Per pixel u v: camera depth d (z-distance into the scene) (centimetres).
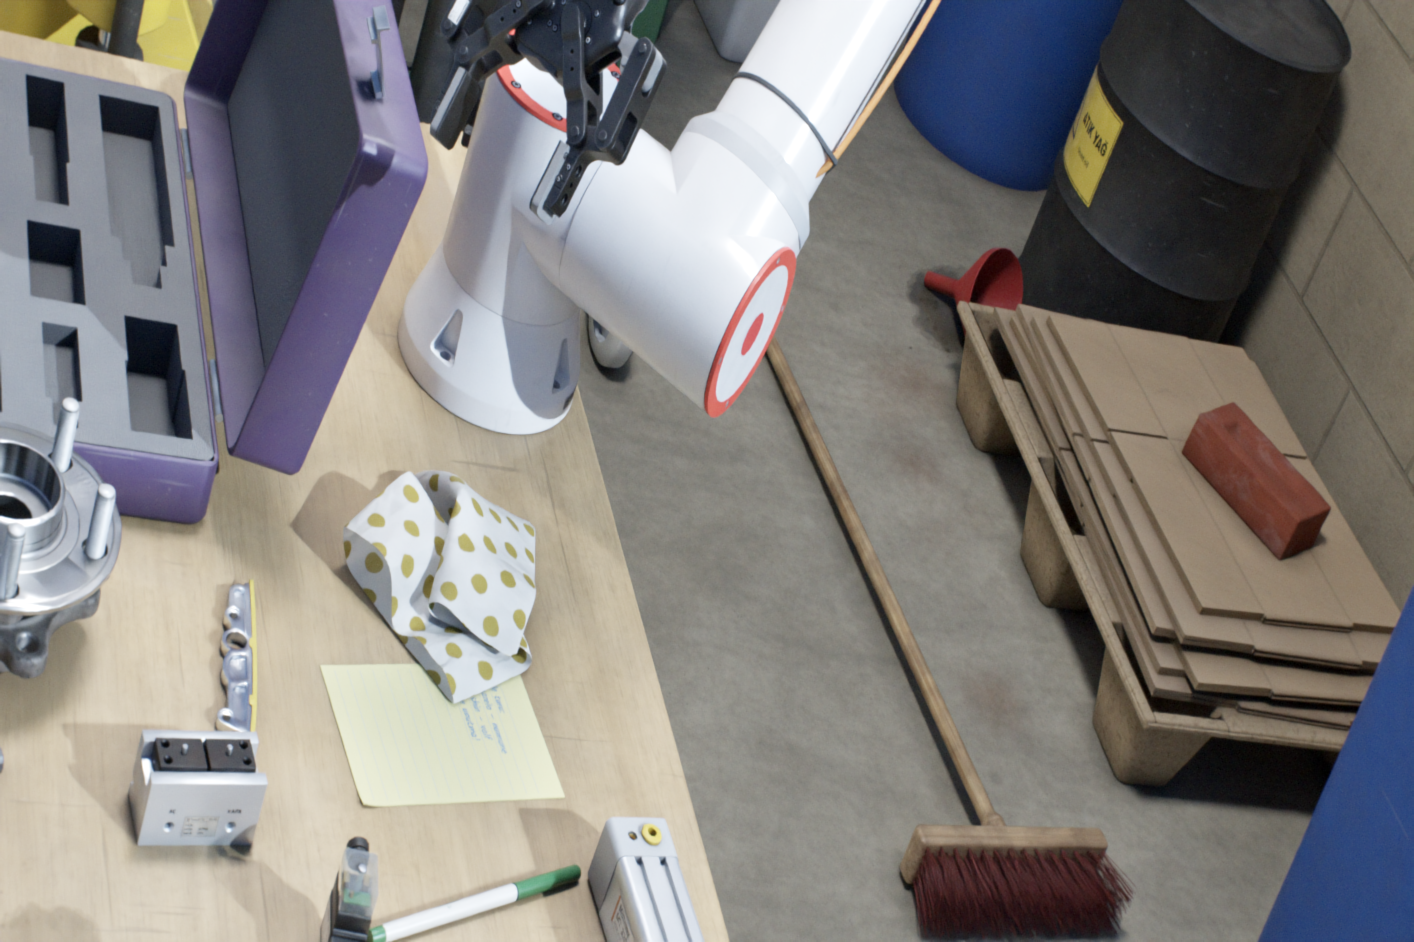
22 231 165.7
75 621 149.2
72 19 298.9
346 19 156.3
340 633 157.9
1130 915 318.2
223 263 171.5
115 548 144.3
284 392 155.3
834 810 309.2
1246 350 429.6
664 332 168.9
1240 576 344.5
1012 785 327.3
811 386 376.1
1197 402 374.9
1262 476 352.9
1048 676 348.0
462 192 175.9
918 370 392.1
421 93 337.3
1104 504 348.5
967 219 434.8
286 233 167.2
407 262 190.1
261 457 157.6
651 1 347.7
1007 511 373.7
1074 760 336.6
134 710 146.1
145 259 173.6
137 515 157.3
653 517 336.8
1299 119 389.3
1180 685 331.6
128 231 175.1
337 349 154.7
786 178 170.6
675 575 329.7
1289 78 383.0
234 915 138.3
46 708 143.4
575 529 175.2
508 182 171.8
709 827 297.8
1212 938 321.7
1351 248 405.0
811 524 350.6
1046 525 356.7
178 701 148.0
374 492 169.1
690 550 334.9
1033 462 359.1
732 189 169.1
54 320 160.5
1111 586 342.5
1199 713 337.0
